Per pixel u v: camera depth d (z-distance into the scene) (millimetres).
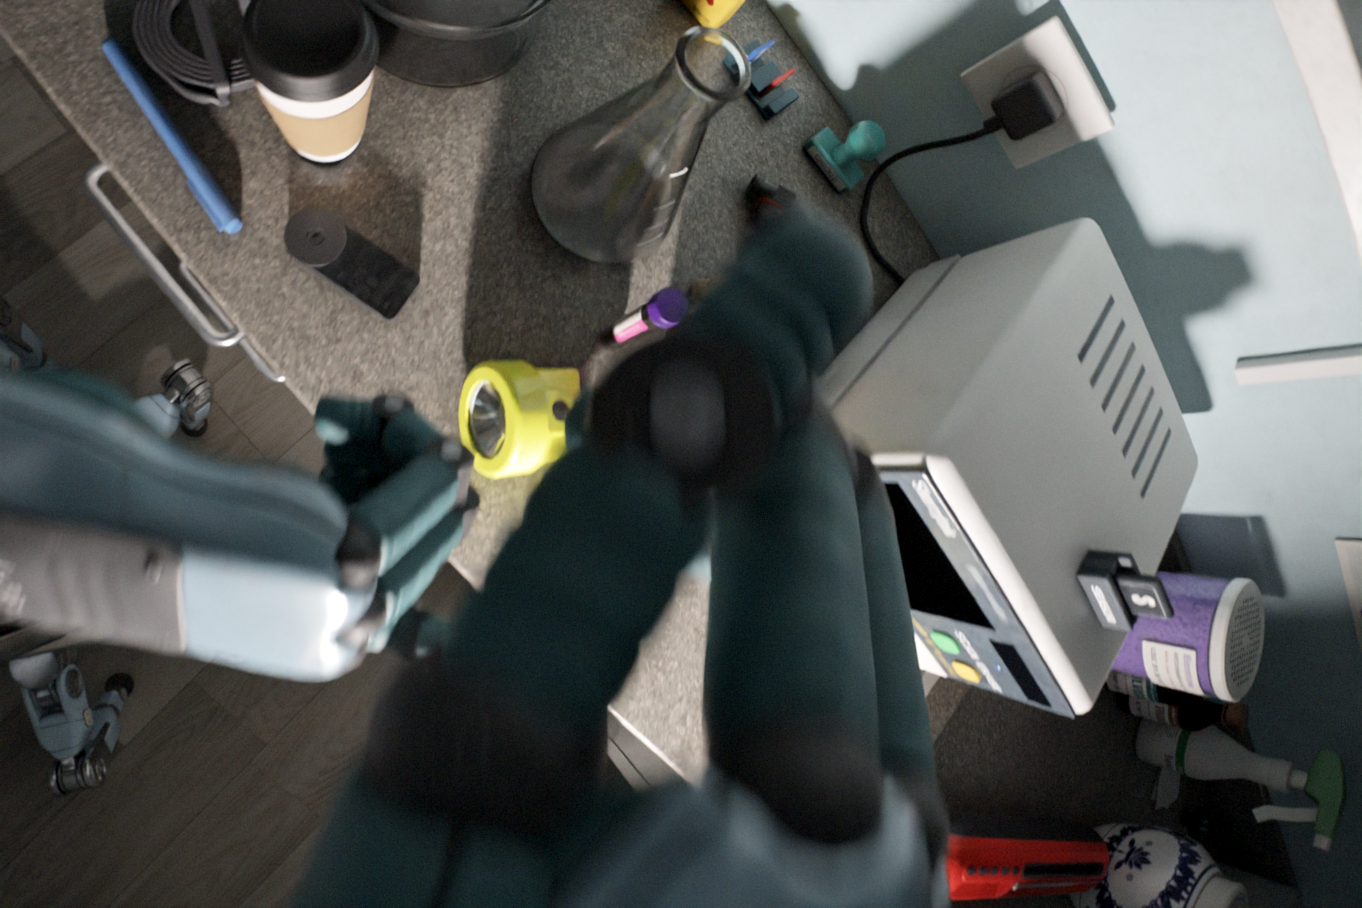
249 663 120
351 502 164
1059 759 632
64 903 828
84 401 95
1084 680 356
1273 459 449
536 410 336
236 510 103
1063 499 347
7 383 89
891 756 53
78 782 694
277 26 242
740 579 52
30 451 86
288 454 1068
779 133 496
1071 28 354
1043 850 509
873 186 540
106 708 815
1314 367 368
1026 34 362
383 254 347
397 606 136
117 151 288
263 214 326
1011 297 367
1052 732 625
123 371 937
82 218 904
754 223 54
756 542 54
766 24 496
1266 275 367
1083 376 362
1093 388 367
